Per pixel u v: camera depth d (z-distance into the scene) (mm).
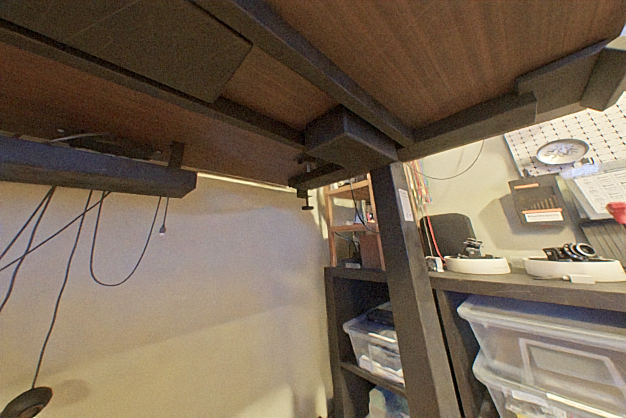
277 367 602
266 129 321
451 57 236
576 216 618
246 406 523
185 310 491
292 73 250
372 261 681
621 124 576
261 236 684
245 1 157
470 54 233
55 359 351
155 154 453
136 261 455
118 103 289
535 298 382
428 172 946
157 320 452
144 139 388
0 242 345
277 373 598
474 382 469
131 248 455
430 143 384
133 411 394
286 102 301
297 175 634
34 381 302
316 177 568
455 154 879
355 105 267
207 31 171
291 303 692
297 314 696
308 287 759
